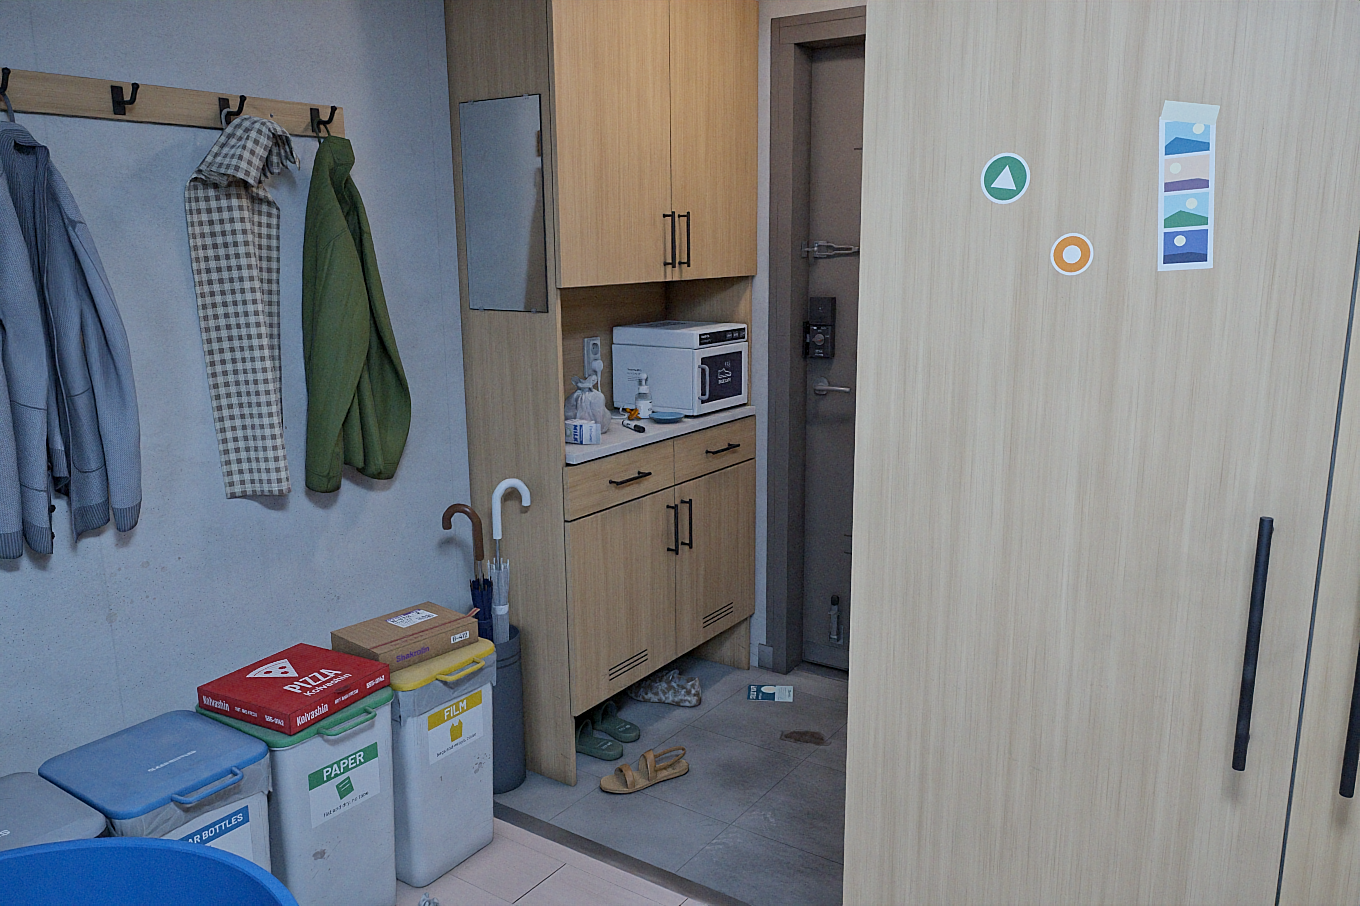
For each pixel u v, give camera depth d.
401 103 2.531
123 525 1.989
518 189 2.566
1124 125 1.042
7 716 1.942
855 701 1.341
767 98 3.218
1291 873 1.080
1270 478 1.025
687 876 2.442
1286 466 1.016
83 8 1.913
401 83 2.524
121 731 2.045
